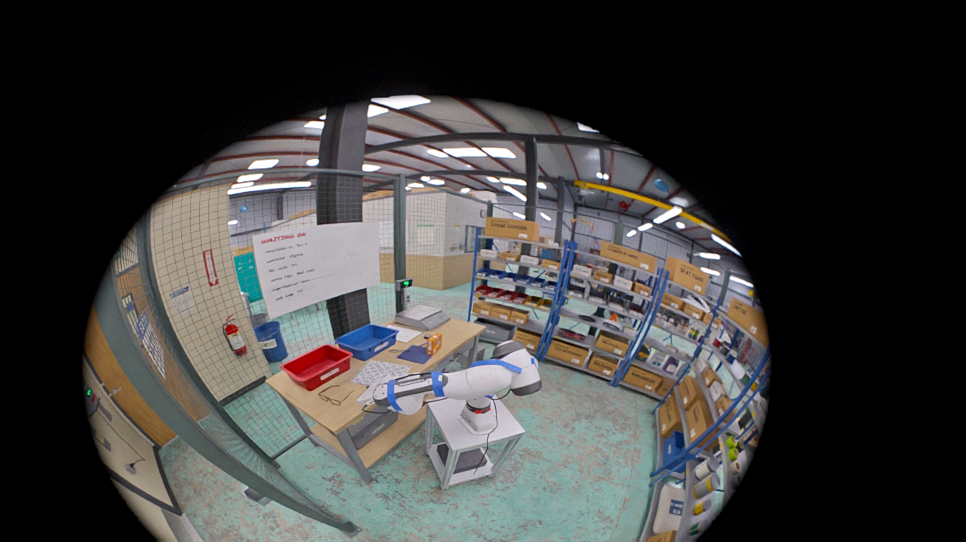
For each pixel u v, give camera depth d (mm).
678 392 1682
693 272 1212
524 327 2917
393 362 1495
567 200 7454
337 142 802
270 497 552
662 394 2205
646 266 1583
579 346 2724
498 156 4860
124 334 156
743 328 654
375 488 1564
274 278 1096
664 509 888
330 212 1316
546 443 1921
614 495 1334
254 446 1415
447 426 1229
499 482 1611
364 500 1465
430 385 720
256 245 890
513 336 3448
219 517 1052
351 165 954
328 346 1453
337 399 1196
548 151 3259
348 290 1581
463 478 1524
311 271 1267
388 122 2404
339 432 1046
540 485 1551
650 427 1935
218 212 1132
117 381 917
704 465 769
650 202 2919
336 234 1241
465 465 1518
